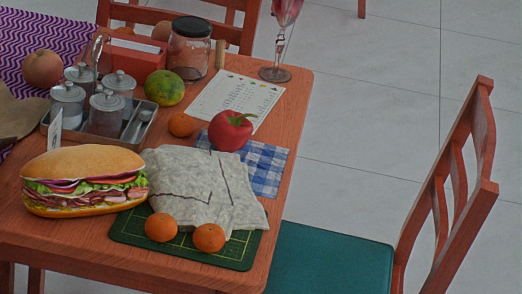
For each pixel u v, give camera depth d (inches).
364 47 160.75
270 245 66.90
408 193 126.64
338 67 153.57
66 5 159.25
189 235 66.44
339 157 131.69
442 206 78.93
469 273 114.35
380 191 126.17
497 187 66.17
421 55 161.06
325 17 168.54
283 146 77.67
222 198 69.43
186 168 70.02
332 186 125.68
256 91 84.38
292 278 82.29
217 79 85.24
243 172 72.90
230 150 74.62
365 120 140.87
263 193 71.85
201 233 64.66
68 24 90.18
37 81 78.59
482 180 66.33
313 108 141.79
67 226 65.74
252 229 67.70
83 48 86.87
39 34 87.90
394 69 155.54
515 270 115.98
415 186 128.22
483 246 119.14
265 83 85.78
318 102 143.46
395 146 135.96
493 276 114.47
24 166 65.42
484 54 164.53
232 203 69.22
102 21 102.60
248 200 69.67
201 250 64.72
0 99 77.25
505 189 130.46
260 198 71.35
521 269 116.30
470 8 180.19
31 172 64.65
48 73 78.41
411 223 85.25
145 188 67.65
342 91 147.22
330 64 154.07
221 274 63.69
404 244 86.28
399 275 86.10
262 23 163.27
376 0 177.57
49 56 78.66
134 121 77.56
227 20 152.35
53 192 65.13
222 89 83.89
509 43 169.54
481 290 112.01
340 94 146.36
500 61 163.08
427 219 122.34
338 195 124.17
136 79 82.61
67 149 65.79
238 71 87.09
